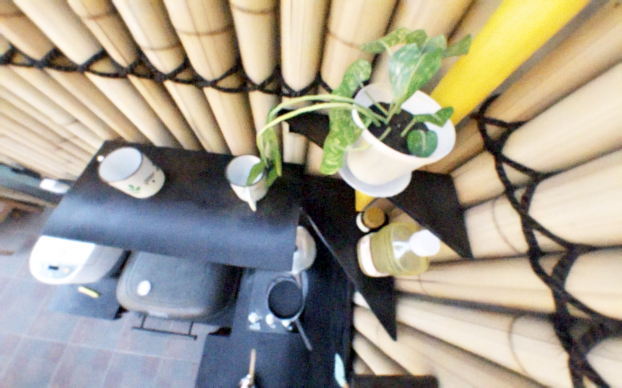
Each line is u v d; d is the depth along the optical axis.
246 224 0.434
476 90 0.217
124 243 0.384
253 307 0.903
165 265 0.781
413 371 0.360
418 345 0.357
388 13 0.220
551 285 0.170
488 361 0.243
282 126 0.454
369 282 0.458
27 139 0.560
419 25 0.218
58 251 0.698
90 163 0.456
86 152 0.614
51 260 0.687
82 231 0.383
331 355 0.816
